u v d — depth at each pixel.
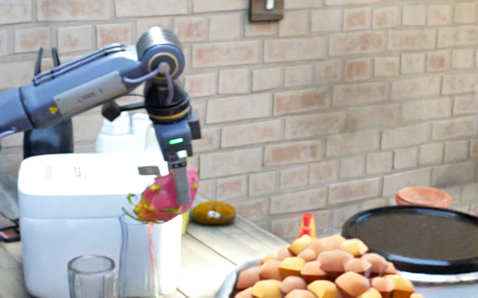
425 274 2.291
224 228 2.355
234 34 3.032
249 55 3.078
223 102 3.071
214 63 3.019
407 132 3.513
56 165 2.031
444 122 3.600
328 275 1.253
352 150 3.400
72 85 1.424
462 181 3.735
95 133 2.868
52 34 2.720
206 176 3.108
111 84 1.426
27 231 1.888
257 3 3.018
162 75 1.428
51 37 2.721
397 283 1.252
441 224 2.565
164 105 1.461
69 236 1.887
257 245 2.255
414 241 2.440
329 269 1.248
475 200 3.802
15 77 2.692
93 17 2.770
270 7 3.038
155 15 2.871
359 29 3.281
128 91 1.448
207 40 2.988
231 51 3.040
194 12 2.936
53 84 1.427
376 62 3.355
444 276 2.289
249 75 3.100
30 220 1.877
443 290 2.295
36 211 1.868
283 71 3.165
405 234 2.487
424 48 3.458
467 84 3.613
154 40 1.423
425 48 3.460
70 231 1.884
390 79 3.411
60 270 1.906
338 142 3.357
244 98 3.108
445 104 3.581
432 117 3.562
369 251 2.353
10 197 2.522
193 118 1.509
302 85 3.218
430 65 3.491
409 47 3.419
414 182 3.595
